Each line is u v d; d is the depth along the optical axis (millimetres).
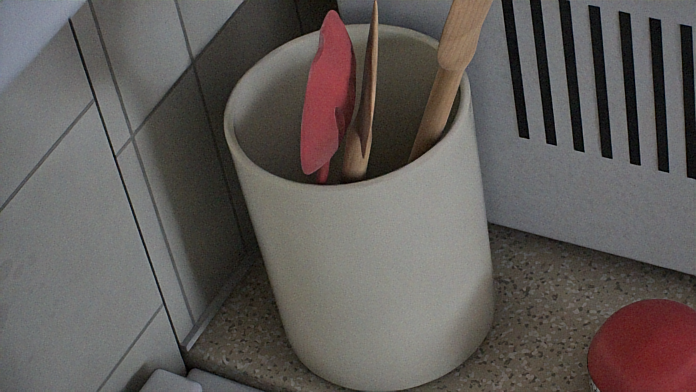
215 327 1056
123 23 917
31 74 858
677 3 885
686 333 934
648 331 934
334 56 763
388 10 981
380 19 988
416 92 996
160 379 1000
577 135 982
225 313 1063
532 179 1024
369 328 964
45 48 863
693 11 884
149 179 973
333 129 787
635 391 923
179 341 1041
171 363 1039
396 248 926
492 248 1073
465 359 1010
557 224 1041
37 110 870
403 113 1012
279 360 1032
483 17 842
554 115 980
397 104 1009
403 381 997
